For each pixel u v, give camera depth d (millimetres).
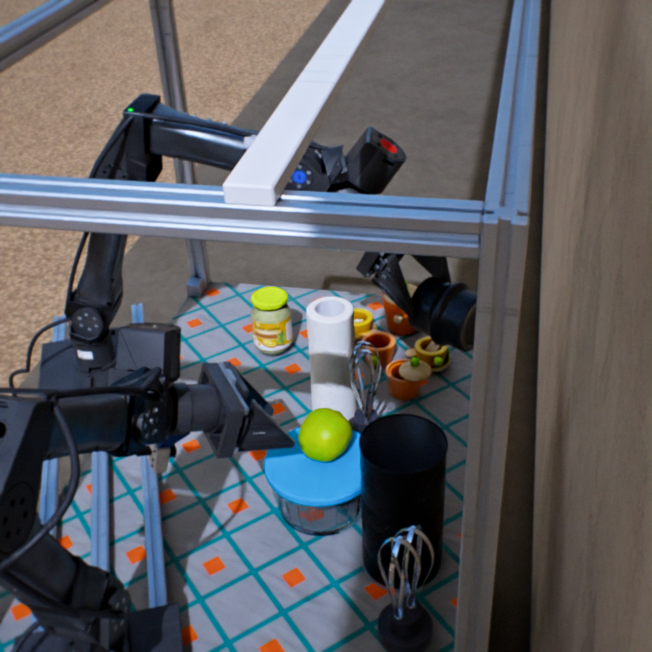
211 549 1142
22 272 3293
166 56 1441
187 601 1076
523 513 2151
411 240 593
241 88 4898
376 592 1075
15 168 4102
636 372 719
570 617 1076
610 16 1275
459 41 5347
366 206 606
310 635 1028
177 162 1539
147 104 1171
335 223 597
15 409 700
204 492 1229
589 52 1645
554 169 2725
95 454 1274
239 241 622
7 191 642
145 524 1156
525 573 2001
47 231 3561
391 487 977
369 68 5006
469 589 773
